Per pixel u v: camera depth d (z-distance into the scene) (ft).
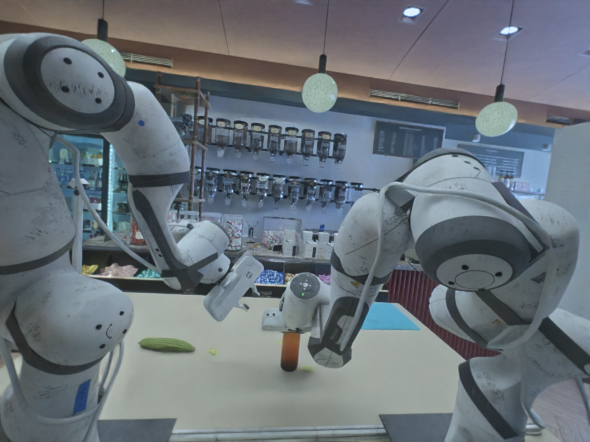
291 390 2.328
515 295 1.109
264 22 8.362
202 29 8.809
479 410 1.493
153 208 1.468
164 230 1.555
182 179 1.546
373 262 1.194
